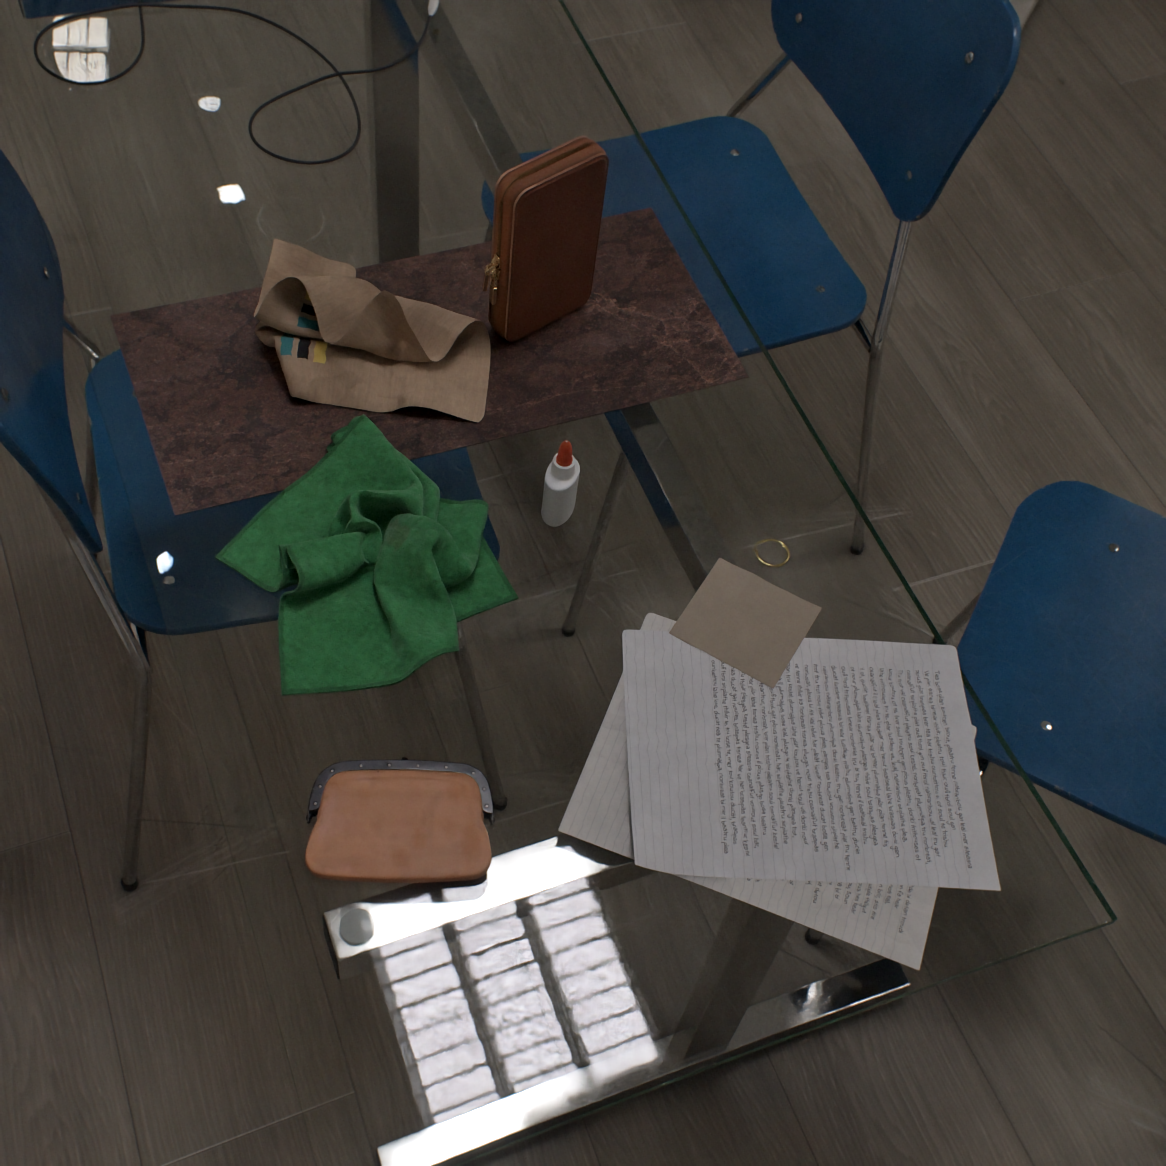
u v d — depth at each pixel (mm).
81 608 2079
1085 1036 1867
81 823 1907
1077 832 2019
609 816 1153
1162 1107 1830
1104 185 2744
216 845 1904
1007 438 2396
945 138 1700
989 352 2497
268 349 1386
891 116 1795
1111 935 1943
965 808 1184
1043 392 2457
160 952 1824
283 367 1346
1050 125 2824
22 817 1905
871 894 1137
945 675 1252
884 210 2667
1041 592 1673
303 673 1199
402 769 1148
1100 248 2653
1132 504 1741
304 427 1339
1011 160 2764
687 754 1189
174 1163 1698
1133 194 2736
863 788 1186
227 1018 1788
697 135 2042
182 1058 1759
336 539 1239
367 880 1102
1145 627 1664
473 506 1293
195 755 1970
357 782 1139
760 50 2882
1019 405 2437
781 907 1125
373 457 1298
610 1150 1742
